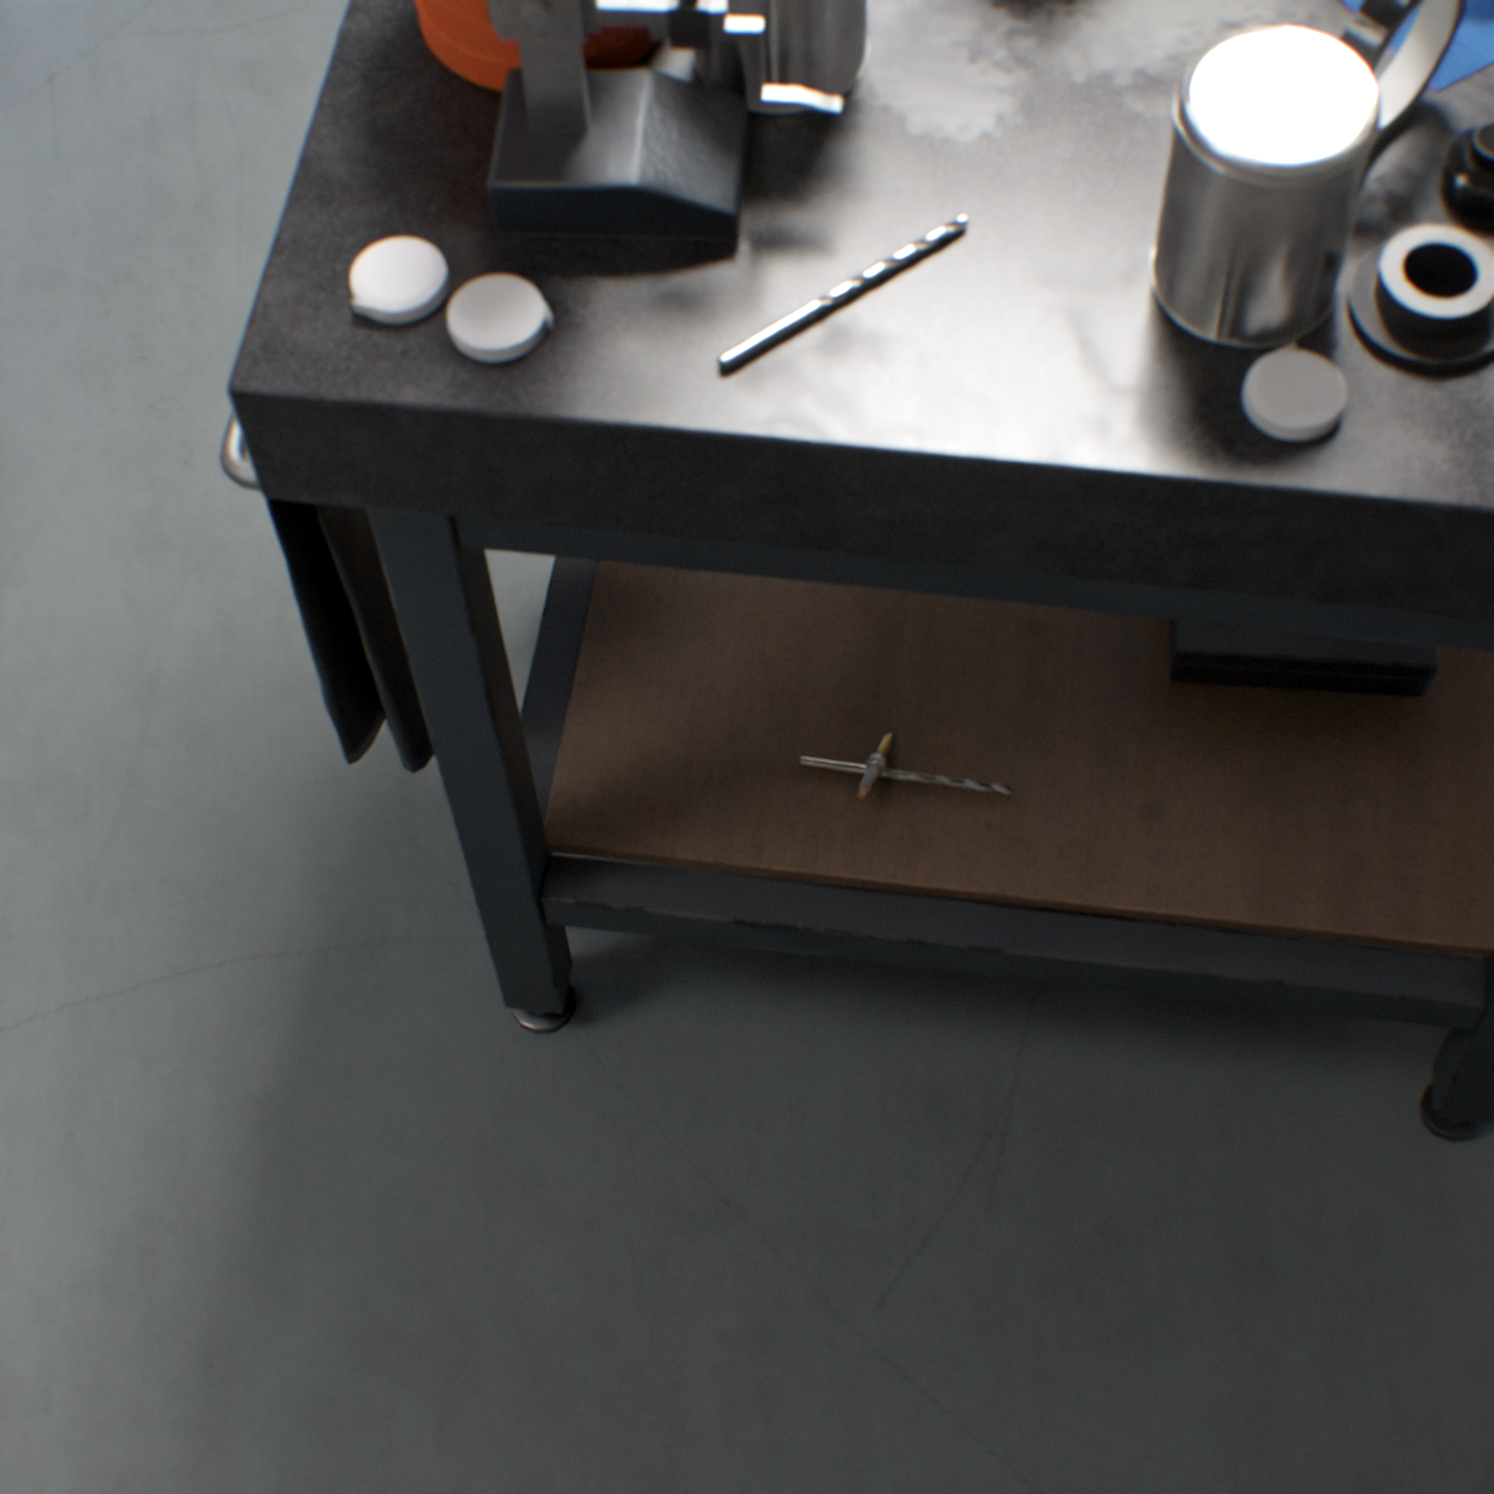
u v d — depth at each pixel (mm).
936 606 2011
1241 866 1885
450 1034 2123
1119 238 1364
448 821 2226
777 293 1353
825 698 1972
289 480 1399
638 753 1953
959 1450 1932
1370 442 1290
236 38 2725
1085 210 1375
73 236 2589
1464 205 1358
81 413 2472
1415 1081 2070
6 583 2372
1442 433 1291
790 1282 2004
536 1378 1972
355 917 2182
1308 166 1208
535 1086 2097
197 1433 1959
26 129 2669
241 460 1507
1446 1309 1973
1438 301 1296
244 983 2154
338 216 1392
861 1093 2083
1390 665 1916
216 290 2545
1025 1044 2100
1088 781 1926
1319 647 1921
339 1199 2053
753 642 2000
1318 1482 1909
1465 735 1935
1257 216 1237
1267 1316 1976
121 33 2736
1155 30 1441
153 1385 1979
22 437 2459
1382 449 1287
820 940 1901
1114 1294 1989
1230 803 1912
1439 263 1330
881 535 1362
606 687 1984
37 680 2316
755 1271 2010
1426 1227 2007
